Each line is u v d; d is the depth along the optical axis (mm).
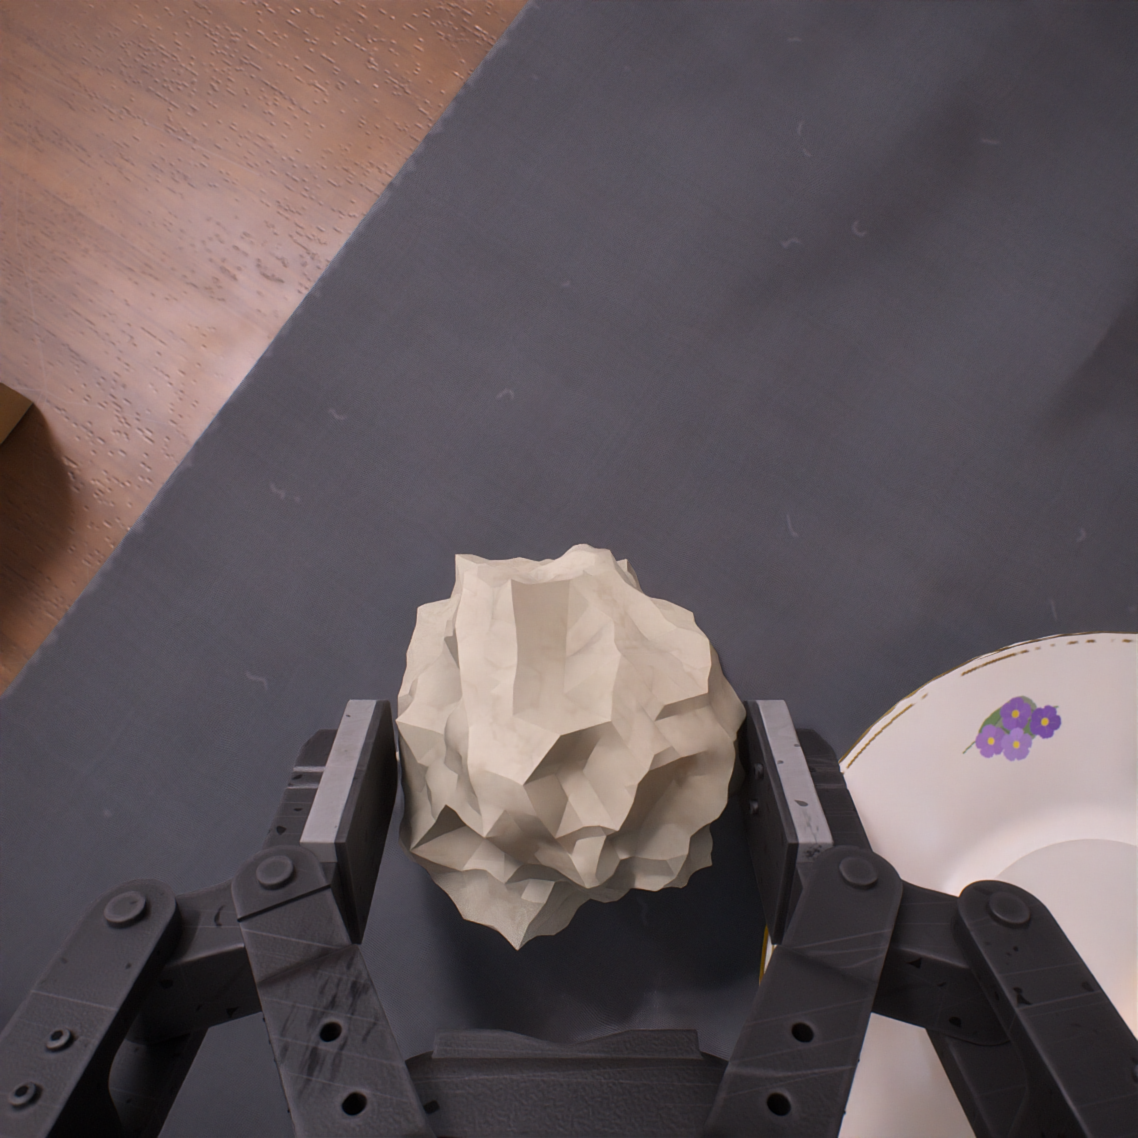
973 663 180
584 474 210
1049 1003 108
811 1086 94
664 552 207
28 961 195
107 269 222
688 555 207
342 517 210
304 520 210
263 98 229
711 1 230
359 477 211
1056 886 188
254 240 222
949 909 127
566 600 156
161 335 219
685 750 148
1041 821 190
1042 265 217
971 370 213
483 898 158
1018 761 186
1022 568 205
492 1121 97
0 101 230
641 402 213
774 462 210
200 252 222
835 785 149
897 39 227
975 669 181
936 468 209
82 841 199
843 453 210
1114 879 188
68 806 200
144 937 117
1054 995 109
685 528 208
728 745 153
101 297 221
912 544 206
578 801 146
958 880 188
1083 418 210
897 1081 177
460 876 156
